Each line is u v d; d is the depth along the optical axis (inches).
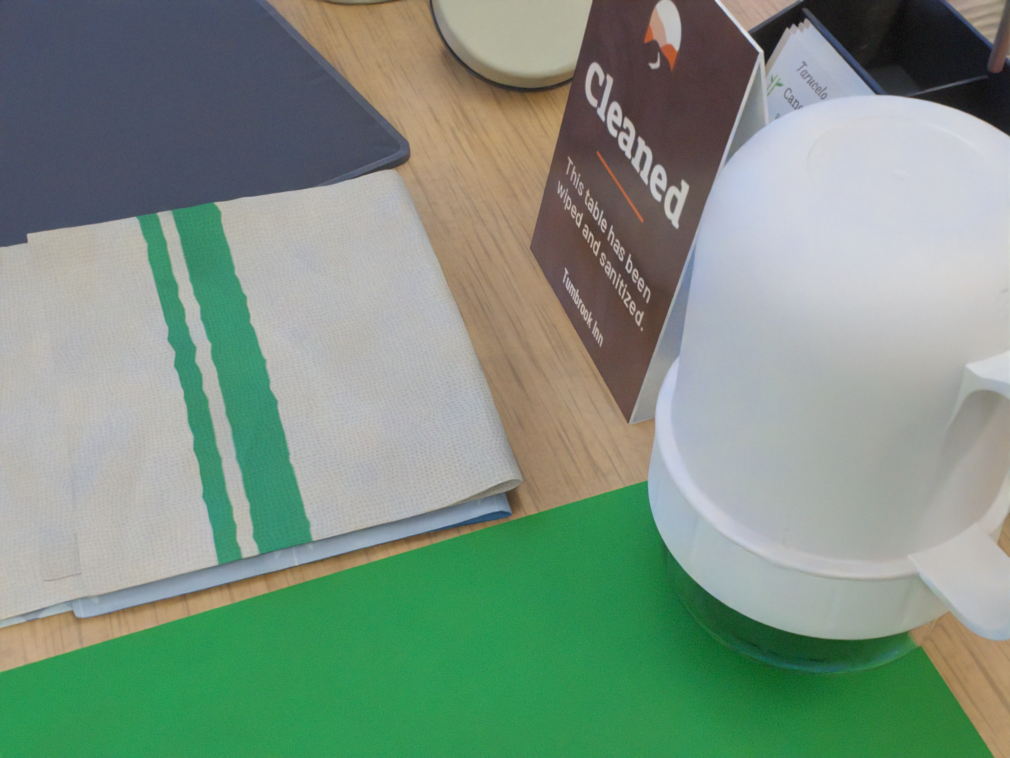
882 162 13.24
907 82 24.57
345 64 25.41
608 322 19.62
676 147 17.33
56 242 21.00
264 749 16.10
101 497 18.22
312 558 17.76
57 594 17.32
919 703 16.40
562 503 18.50
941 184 13.01
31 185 22.89
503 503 18.28
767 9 26.48
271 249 21.40
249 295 20.79
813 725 16.23
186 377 19.67
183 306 20.65
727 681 16.63
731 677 16.67
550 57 23.90
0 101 24.49
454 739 16.16
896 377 12.55
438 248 21.97
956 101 22.65
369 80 25.06
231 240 21.39
